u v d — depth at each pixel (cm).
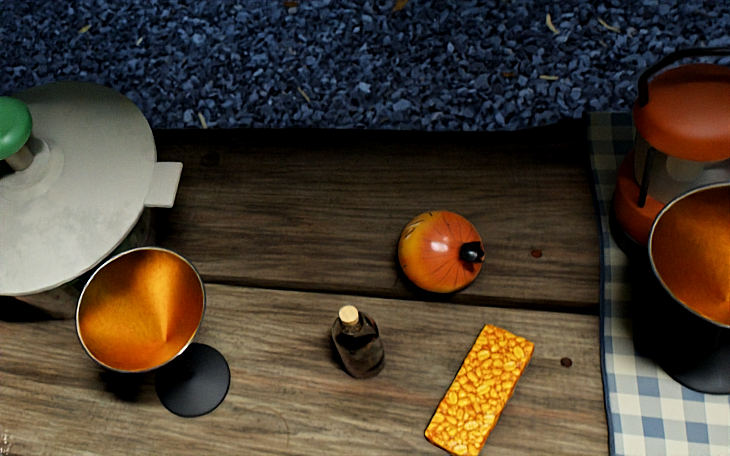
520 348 77.0
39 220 86.3
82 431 88.7
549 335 78.1
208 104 205.7
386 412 79.4
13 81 233.3
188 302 76.4
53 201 86.9
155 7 229.9
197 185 100.7
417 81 188.9
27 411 92.2
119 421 87.9
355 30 202.3
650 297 76.8
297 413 82.2
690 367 72.0
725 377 70.8
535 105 175.5
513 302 81.3
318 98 195.4
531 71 180.0
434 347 81.1
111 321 78.4
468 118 179.2
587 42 179.8
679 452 69.7
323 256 90.1
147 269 78.7
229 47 214.6
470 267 79.7
